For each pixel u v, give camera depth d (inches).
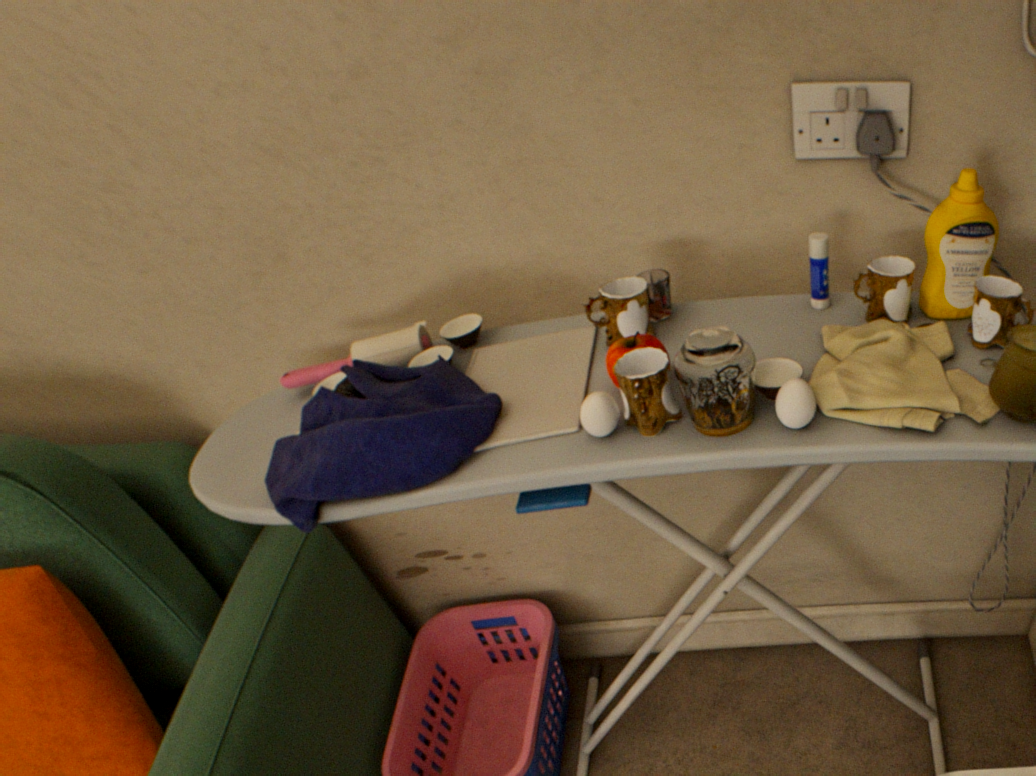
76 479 32.05
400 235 30.53
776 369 29.45
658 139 28.22
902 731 62.23
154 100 26.20
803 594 61.15
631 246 33.01
